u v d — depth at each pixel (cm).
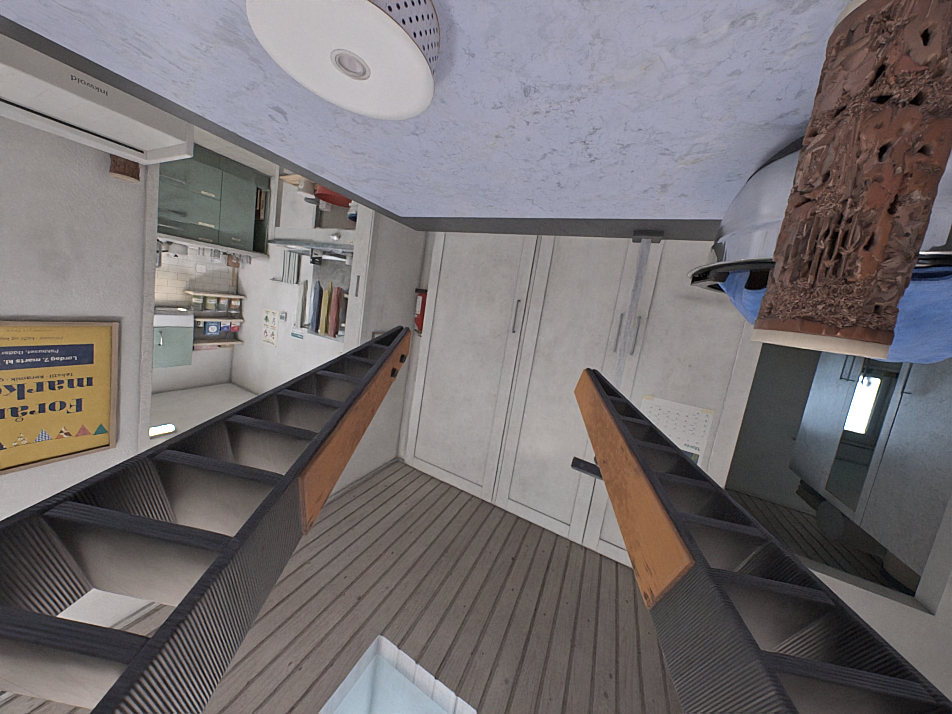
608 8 21.1
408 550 169.4
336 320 269.5
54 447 92.8
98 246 93.6
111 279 97.2
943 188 20.3
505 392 154.4
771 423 329.1
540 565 172.9
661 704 116.8
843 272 17.6
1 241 79.1
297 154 54.3
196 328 335.3
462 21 23.7
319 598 136.3
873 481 173.1
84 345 94.3
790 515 267.8
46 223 84.6
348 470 210.6
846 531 190.3
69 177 86.6
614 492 7.6
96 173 90.7
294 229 246.3
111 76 39.0
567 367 141.1
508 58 26.5
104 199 92.9
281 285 324.4
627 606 155.8
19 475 88.4
